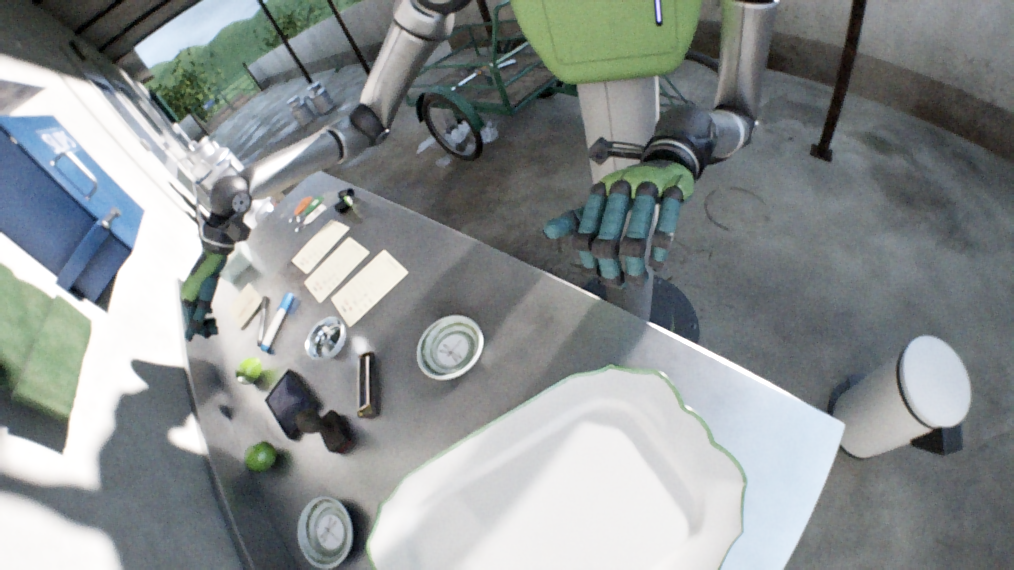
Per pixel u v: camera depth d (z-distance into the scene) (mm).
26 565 80
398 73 529
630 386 375
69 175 315
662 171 265
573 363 428
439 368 466
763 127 1790
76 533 138
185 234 1249
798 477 273
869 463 765
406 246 649
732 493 277
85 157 406
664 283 1359
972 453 573
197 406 472
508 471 370
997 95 853
